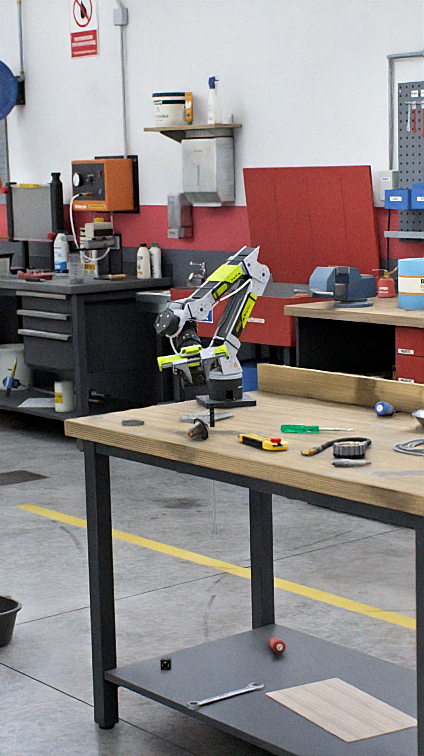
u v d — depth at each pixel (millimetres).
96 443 3954
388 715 3666
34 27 9083
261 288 4179
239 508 6633
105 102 8595
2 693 4386
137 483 7208
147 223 8408
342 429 3658
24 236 9107
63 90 8915
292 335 6667
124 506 6732
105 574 4022
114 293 8074
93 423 3905
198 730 4059
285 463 3324
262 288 4182
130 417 3982
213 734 4028
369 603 5170
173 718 4152
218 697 3803
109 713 4075
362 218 6956
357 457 3347
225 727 3648
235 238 7822
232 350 4120
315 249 7254
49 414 8254
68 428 3962
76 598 5324
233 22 7646
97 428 3854
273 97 7472
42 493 7046
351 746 3486
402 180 6802
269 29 7440
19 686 4441
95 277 8438
